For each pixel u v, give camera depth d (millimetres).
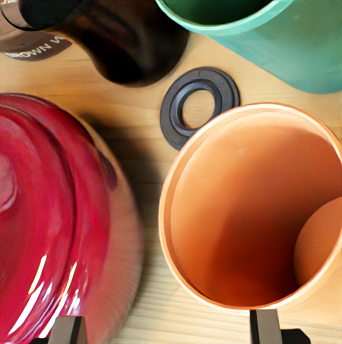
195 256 373
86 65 540
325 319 380
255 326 227
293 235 438
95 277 433
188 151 369
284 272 431
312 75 430
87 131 463
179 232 370
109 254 438
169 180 368
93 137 463
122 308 458
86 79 537
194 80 494
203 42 503
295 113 348
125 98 520
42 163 443
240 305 347
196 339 459
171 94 498
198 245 378
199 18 416
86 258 431
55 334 229
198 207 382
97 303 437
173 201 372
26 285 429
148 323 475
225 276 383
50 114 463
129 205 459
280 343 220
